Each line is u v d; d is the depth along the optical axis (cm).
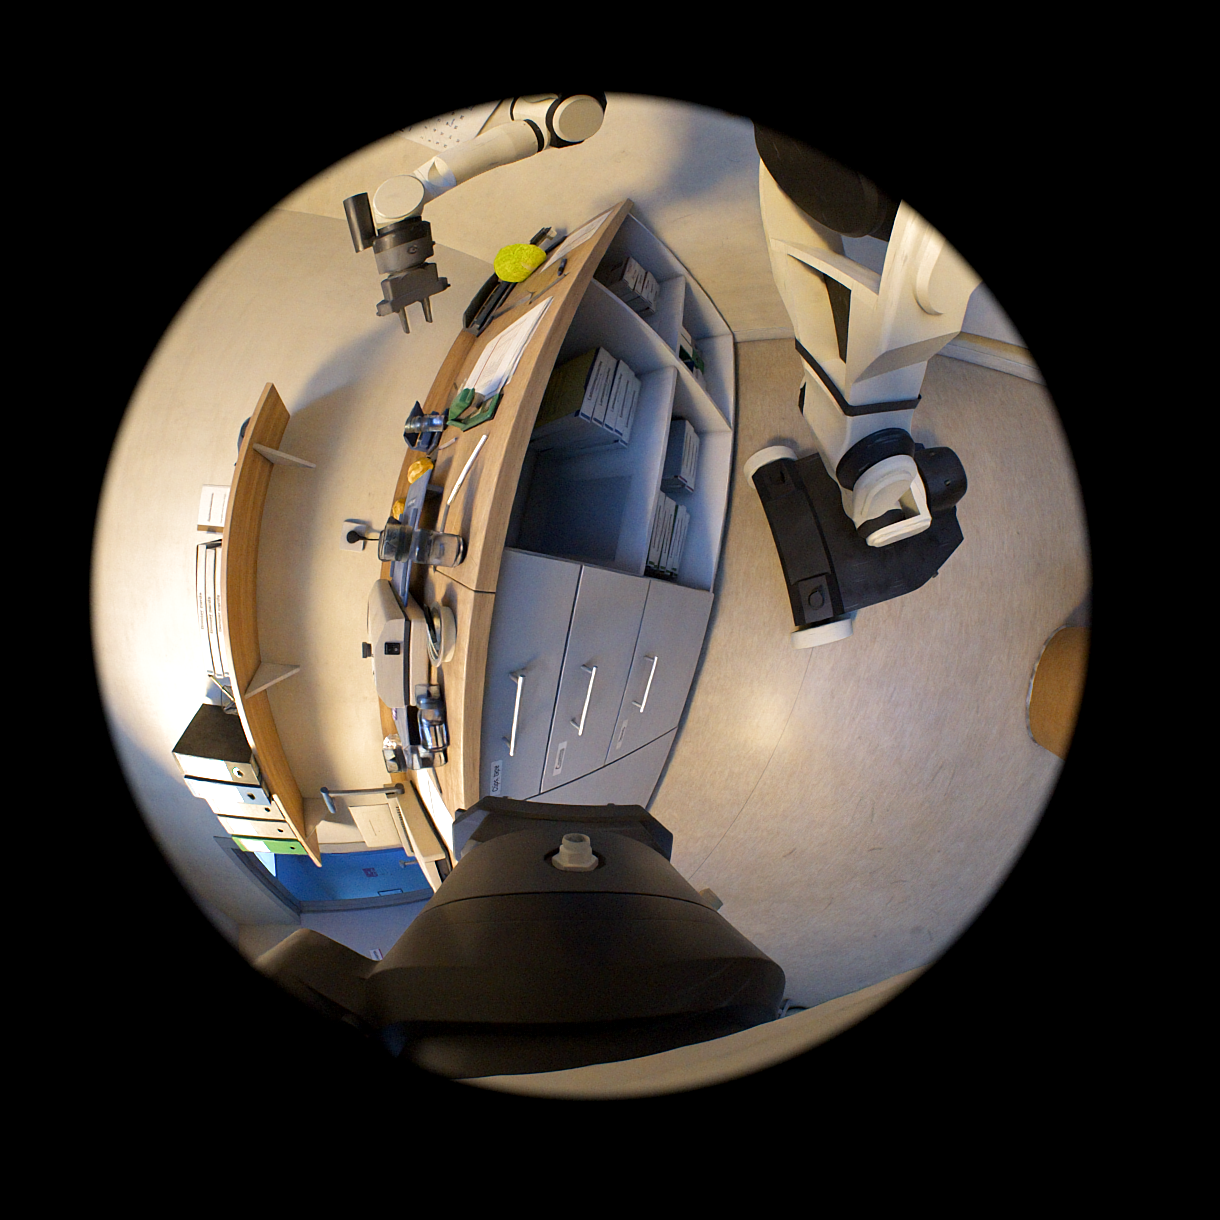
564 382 61.4
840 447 21.5
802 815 61.5
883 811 38.2
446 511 43.2
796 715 73.2
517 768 45.2
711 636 98.8
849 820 47.2
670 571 92.7
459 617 35.2
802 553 62.5
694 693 101.1
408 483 71.4
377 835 55.7
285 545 48.0
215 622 21.1
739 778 82.8
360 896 142.4
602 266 56.4
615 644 56.8
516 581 38.6
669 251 43.1
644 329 47.0
